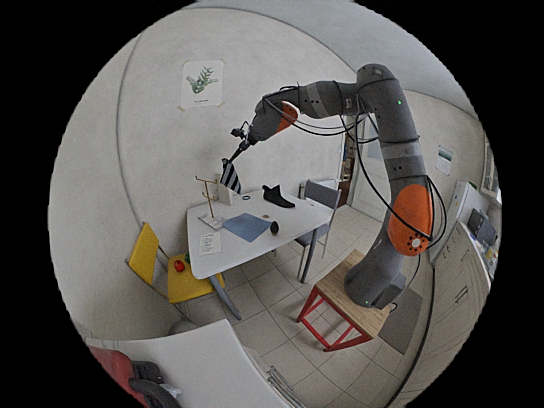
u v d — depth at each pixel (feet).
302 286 3.701
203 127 2.202
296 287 3.682
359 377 0.984
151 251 1.676
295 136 3.651
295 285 3.746
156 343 0.293
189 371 0.237
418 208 0.602
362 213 7.802
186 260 2.382
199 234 1.975
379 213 6.750
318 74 2.731
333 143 4.767
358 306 1.274
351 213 7.759
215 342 0.435
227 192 2.759
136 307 0.963
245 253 1.678
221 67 1.521
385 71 0.278
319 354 1.870
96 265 0.445
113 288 0.638
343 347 1.317
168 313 1.888
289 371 1.555
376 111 0.610
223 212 2.621
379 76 0.340
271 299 3.337
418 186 0.592
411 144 0.538
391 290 1.033
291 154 3.895
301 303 3.205
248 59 1.648
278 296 3.424
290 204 2.757
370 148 5.947
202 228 2.122
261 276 4.038
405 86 1.961
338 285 1.616
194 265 1.428
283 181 4.211
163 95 1.228
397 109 0.442
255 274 4.098
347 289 1.496
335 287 1.594
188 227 2.130
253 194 3.472
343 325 2.448
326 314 2.828
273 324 2.681
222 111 2.236
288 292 3.538
